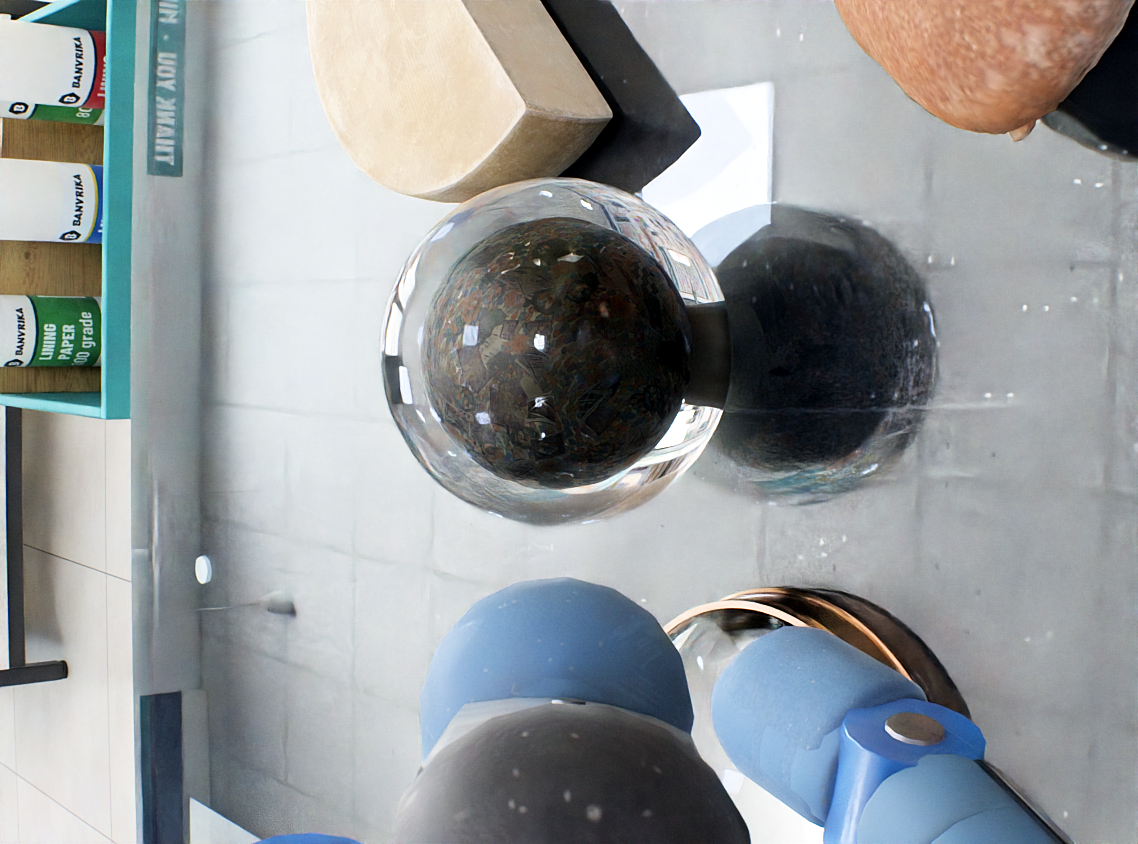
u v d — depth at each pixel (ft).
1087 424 0.966
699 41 1.228
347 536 1.665
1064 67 0.795
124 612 10.277
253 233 1.813
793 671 0.578
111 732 10.537
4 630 10.808
